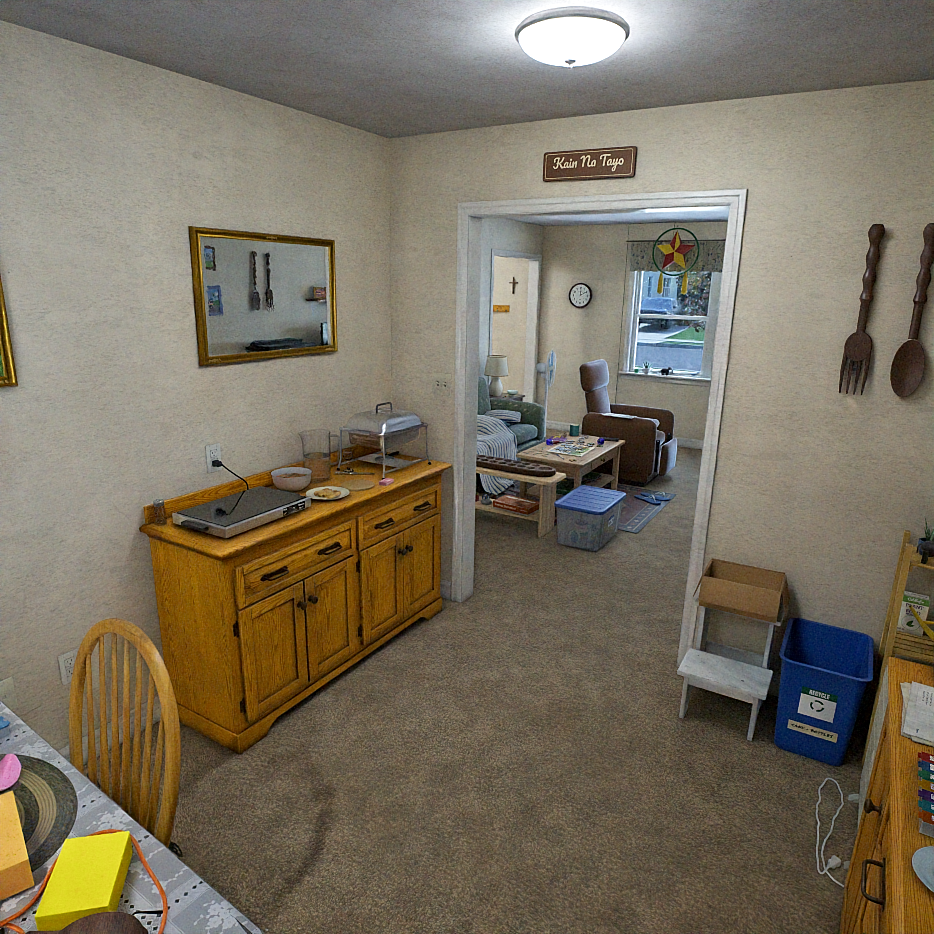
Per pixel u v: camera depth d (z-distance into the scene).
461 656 3.179
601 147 2.799
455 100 2.620
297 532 2.572
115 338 2.276
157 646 2.613
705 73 2.214
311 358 3.103
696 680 2.671
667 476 6.342
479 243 3.304
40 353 2.072
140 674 1.497
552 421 8.356
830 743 2.447
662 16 1.759
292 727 2.638
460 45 2.015
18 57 1.884
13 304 1.983
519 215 3.122
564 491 5.207
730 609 2.672
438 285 3.364
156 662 1.442
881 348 2.431
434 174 3.239
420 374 3.541
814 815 2.228
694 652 2.813
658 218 6.711
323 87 2.472
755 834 2.147
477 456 5.044
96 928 0.847
